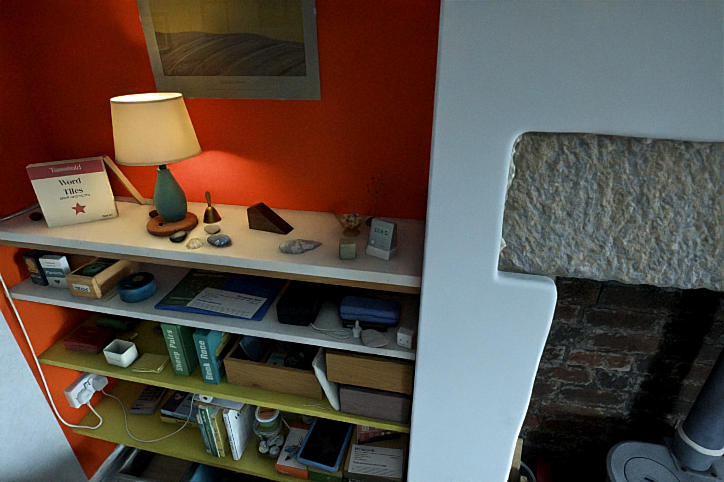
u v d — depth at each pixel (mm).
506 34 621
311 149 1140
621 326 1288
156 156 962
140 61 1134
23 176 1269
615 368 1364
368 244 977
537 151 712
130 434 1500
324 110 1083
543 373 1441
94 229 1122
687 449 1227
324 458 1307
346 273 921
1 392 1255
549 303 810
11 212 1242
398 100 1030
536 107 657
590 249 768
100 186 1146
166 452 1442
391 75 1007
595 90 627
